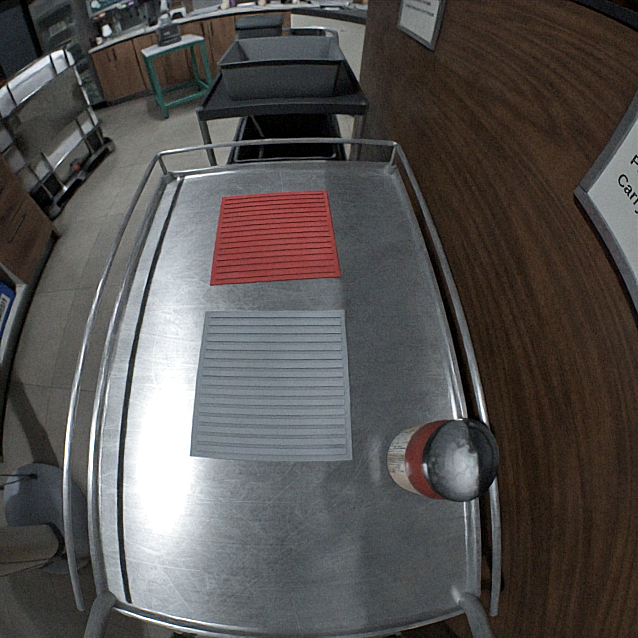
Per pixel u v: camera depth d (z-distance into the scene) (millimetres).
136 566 239
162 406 337
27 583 573
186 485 296
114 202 1713
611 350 221
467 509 284
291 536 275
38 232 1341
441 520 281
